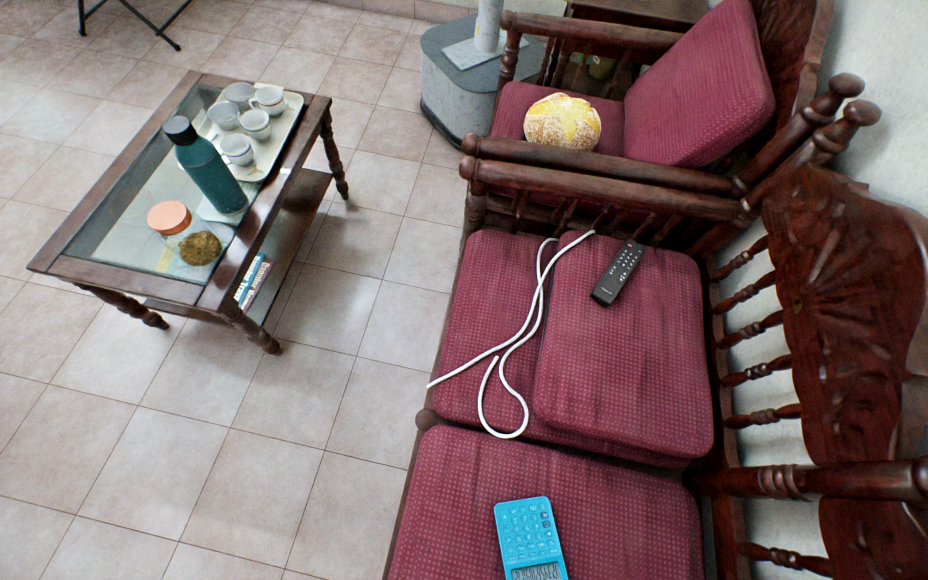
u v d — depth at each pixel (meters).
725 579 0.644
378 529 1.063
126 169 1.019
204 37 1.976
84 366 1.218
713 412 0.759
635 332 0.781
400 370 1.263
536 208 1.089
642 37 1.071
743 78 0.777
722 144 0.803
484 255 0.932
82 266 0.887
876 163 0.599
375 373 1.254
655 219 0.975
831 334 0.552
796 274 0.632
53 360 1.222
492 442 0.749
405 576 0.647
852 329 0.524
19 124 1.653
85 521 1.038
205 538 1.035
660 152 0.915
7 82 1.762
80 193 1.510
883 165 0.587
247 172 1.029
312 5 2.149
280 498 1.085
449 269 1.441
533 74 1.501
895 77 0.598
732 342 0.759
